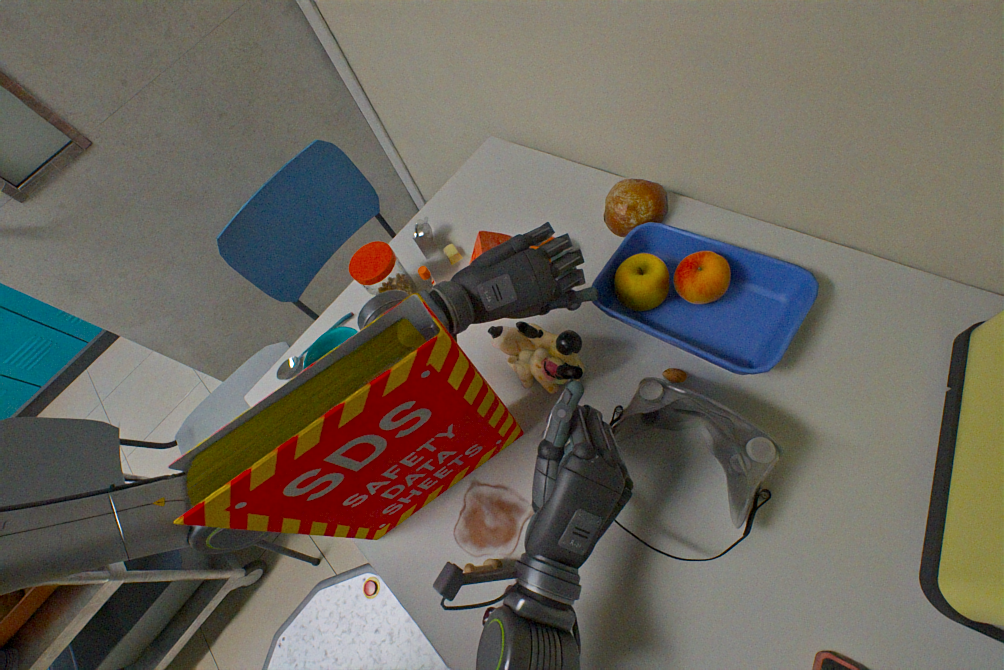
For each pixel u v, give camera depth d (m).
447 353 0.347
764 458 0.409
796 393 0.506
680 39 0.530
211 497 0.321
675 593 0.454
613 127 0.711
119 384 2.083
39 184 0.887
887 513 0.431
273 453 0.322
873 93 0.445
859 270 0.548
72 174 0.919
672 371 0.545
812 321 0.538
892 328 0.506
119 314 1.112
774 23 0.454
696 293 0.553
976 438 0.391
